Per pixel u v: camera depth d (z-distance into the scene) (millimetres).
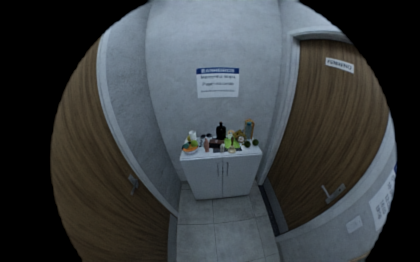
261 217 1347
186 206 1475
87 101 139
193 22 347
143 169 741
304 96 648
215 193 1388
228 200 1573
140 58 437
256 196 1612
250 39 526
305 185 778
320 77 400
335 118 406
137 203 586
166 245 802
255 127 1206
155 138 976
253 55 650
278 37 464
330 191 489
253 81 839
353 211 217
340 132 388
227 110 1036
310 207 682
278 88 883
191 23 352
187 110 979
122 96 417
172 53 555
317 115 569
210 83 825
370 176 136
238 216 1379
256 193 1654
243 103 997
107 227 241
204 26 403
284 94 805
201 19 332
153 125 923
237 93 917
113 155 408
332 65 232
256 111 1068
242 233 1192
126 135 532
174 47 515
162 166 1119
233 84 851
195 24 370
